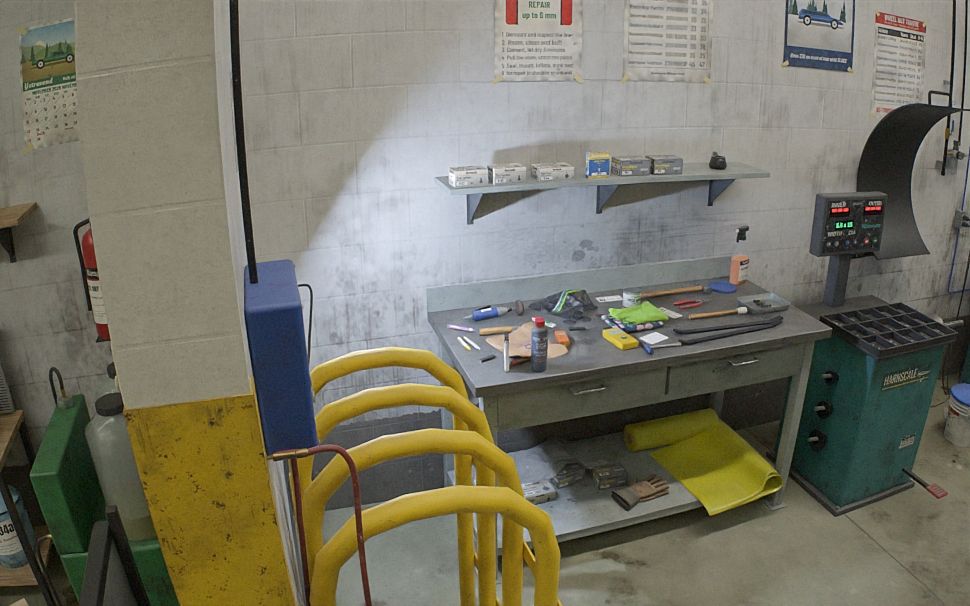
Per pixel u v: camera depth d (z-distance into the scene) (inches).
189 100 35.81
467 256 117.11
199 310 40.11
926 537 114.14
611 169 114.06
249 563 46.96
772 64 122.08
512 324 112.78
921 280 155.24
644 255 127.68
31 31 82.18
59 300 97.68
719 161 116.09
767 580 108.22
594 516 114.98
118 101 34.45
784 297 142.03
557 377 97.49
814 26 121.85
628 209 123.36
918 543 112.91
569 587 108.77
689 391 109.10
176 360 40.66
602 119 115.88
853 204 120.81
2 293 93.85
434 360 83.13
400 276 114.68
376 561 113.86
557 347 103.68
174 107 35.66
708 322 113.75
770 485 121.40
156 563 79.53
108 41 33.06
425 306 117.90
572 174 108.48
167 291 39.08
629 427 131.49
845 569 108.95
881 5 125.01
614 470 122.50
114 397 76.76
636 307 114.93
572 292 119.58
